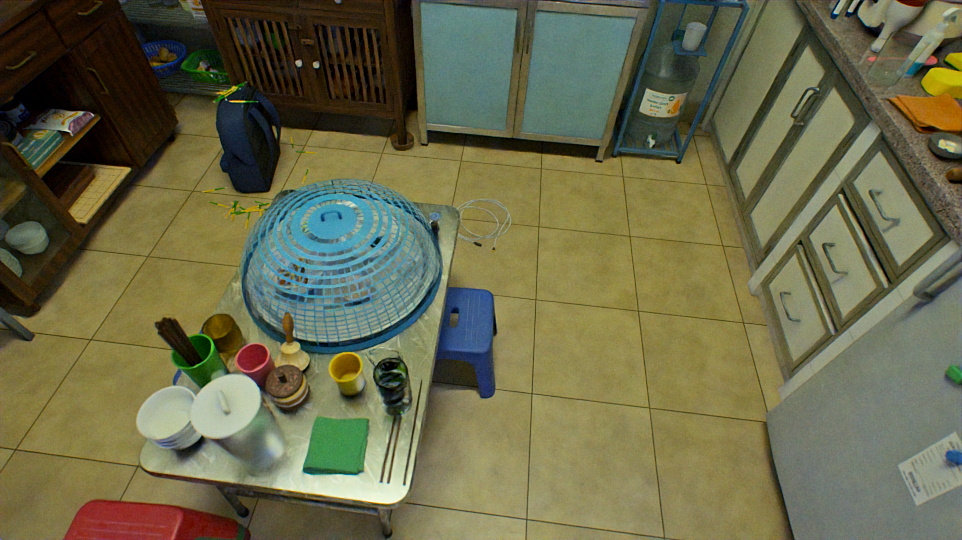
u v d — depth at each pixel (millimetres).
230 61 2286
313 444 1107
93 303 1912
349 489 1079
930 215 1210
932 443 994
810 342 1610
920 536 1000
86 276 1992
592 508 1497
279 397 1128
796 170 1806
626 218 2269
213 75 2519
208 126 2621
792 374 1684
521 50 2089
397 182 2384
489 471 1557
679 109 2368
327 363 1266
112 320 1867
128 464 1545
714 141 2604
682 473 1568
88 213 2050
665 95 2289
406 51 2387
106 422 1625
